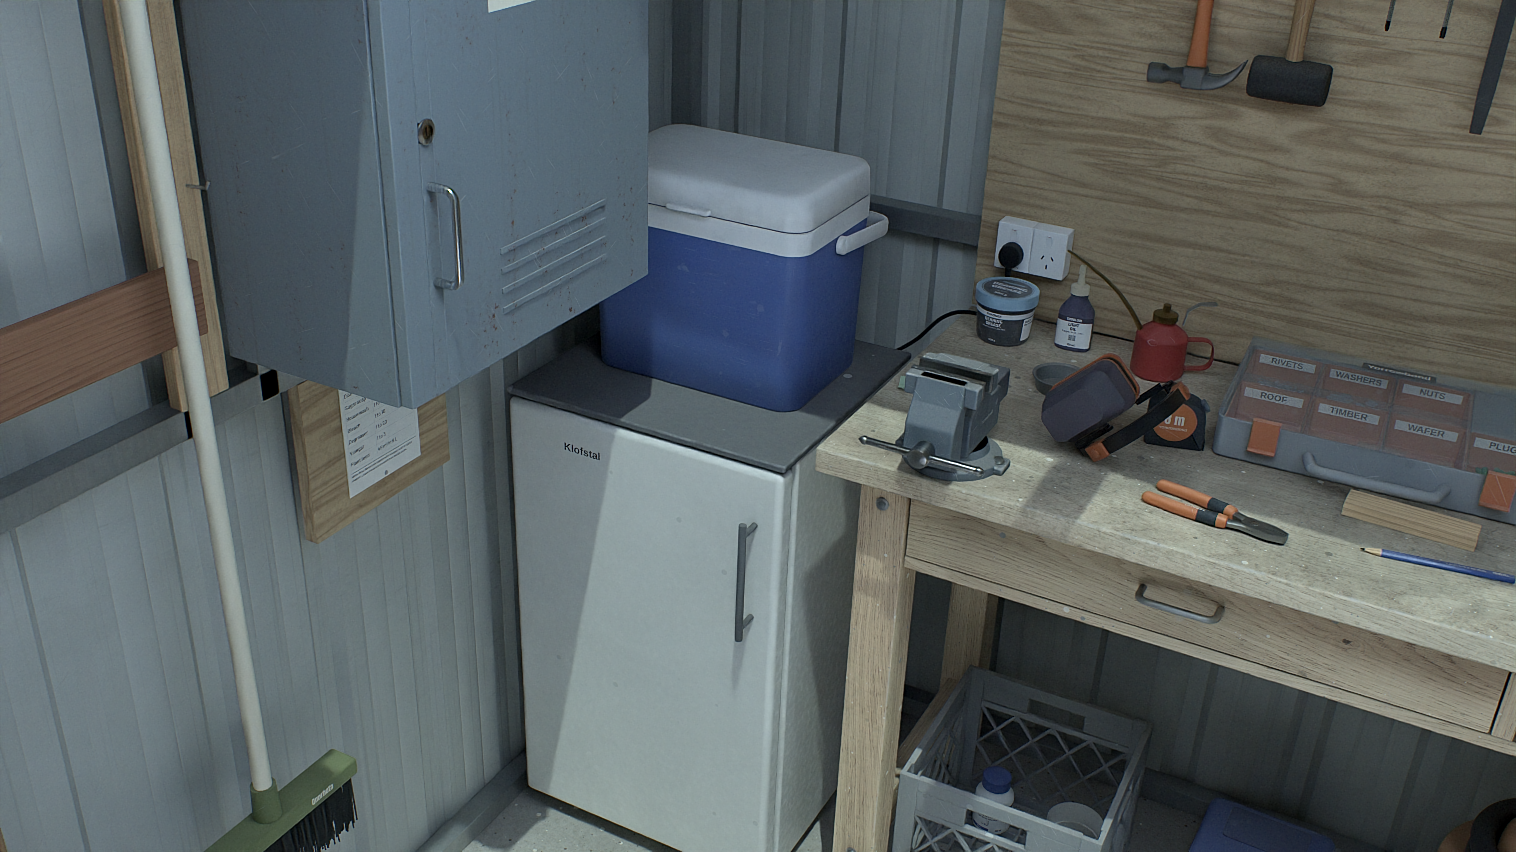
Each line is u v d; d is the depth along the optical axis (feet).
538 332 5.944
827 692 8.036
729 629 7.219
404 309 5.156
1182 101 7.050
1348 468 6.298
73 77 4.935
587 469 7.247
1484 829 6.611
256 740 5.998
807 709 7.807
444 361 5.430
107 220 5.201
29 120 4.828
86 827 5.891
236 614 5.714
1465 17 6.337
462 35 5.061
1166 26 6.947
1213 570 5.781
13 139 4.794
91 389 5.321
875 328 8.591
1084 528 5.984
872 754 7.256
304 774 6.452
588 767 8.149
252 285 5.476
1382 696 5.858
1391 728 8.034
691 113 8.453
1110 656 8.708
